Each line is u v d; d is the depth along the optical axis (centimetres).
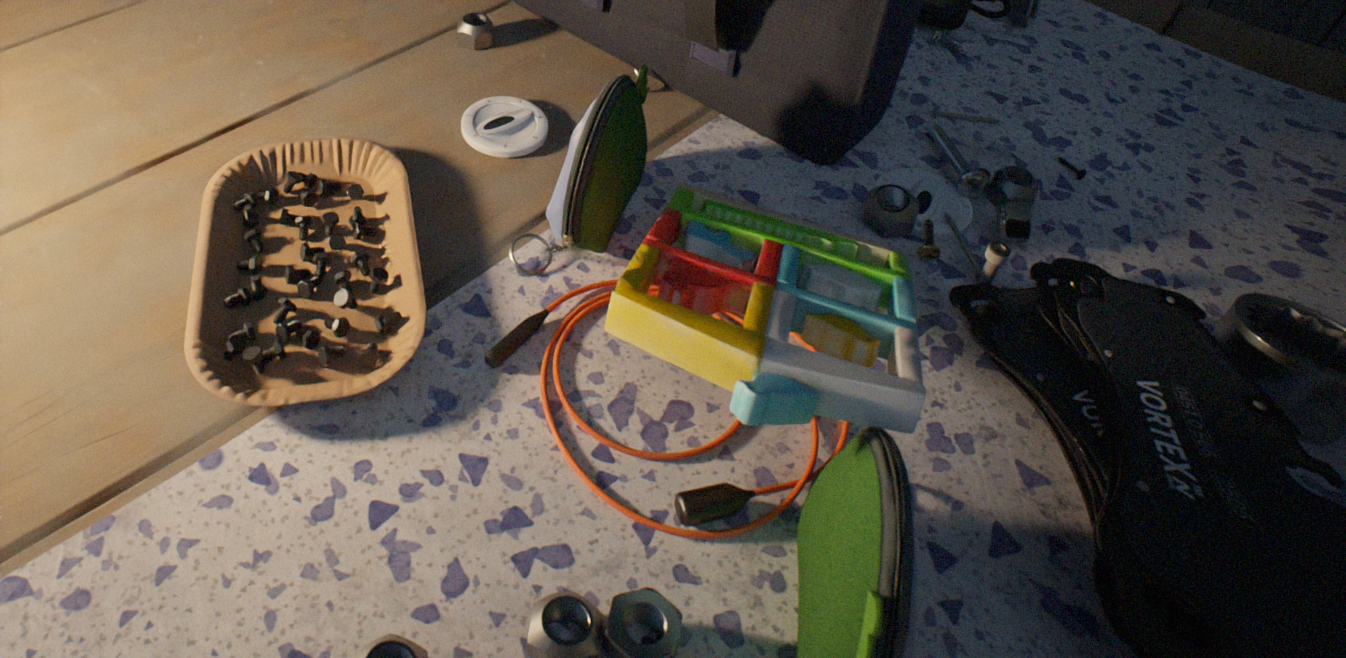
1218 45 78.3
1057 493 42.7
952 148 63.6
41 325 51.4
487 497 43.3
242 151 64.7
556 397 48.1
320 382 48.6
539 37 77.8
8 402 47.0
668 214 53.7
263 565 40.1
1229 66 75.0
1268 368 44.9
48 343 50.4
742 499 42.0
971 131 67.5
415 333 49.6
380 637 36.1
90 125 66.9
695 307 45.8
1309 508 38.4
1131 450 39.6
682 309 42.4
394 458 45.0
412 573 40.1
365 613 38.4
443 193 61.4
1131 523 36.8
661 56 70.5
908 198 57.4
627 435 46.3
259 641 37.1
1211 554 36.3
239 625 37.7
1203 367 43.4
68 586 38.6
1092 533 37.5
